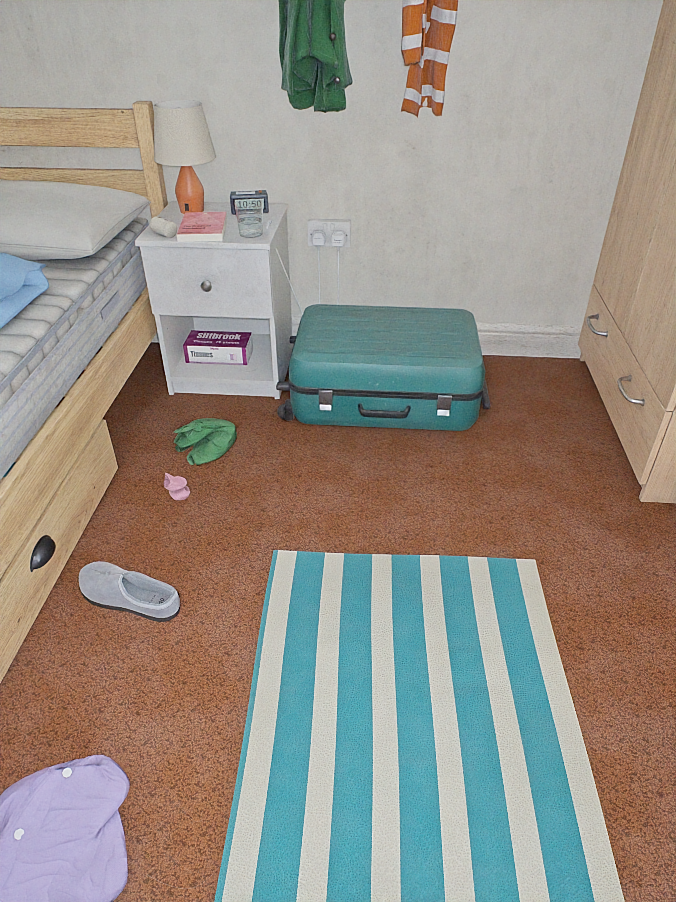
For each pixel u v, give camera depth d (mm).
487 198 2156
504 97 1975
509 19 1856
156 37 1953
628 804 1182
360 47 1927
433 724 1298
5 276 1616
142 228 2136
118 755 1256
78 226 1784
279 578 1599
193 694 1358
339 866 1098
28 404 1480
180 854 1119
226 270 1957
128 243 2027
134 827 1153
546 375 2366
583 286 2310
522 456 1990
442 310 2205
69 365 1666
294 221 2253
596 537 1717
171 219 2059
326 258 2324
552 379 2344
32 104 2094
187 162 1952
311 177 2161
